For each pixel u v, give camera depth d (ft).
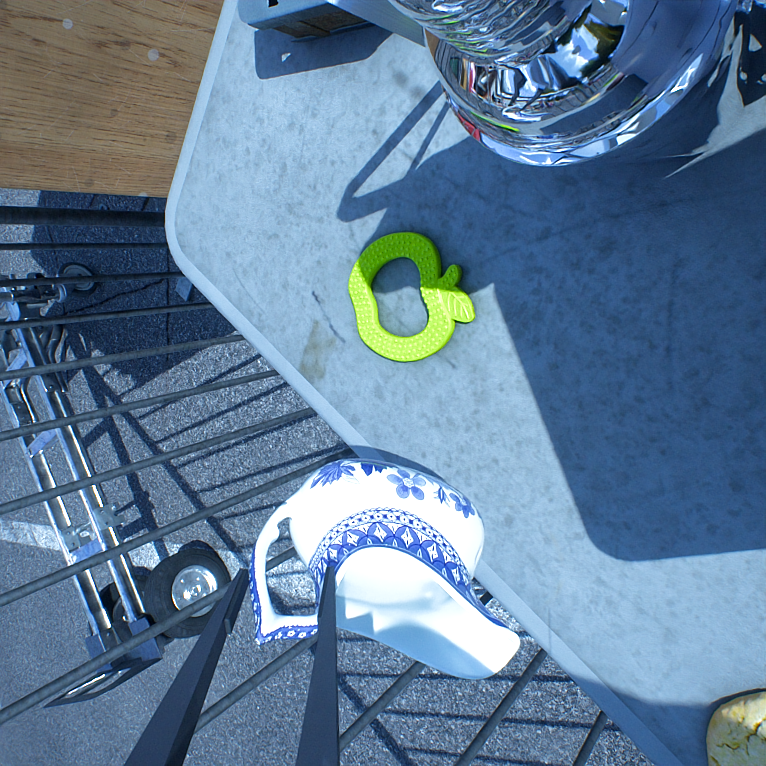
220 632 0.766
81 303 7.024
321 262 1.498
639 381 1.096
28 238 7.505
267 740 6.375
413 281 1.347
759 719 1.039
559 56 0.491
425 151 1.270
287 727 6.117
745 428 1.008
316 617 0.844
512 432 1.268
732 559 1.057
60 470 8.163
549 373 1.196
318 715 0.631
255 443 5.601
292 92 1.455
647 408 1.096
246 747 6.645
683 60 0.525
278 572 5.746
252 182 1.590
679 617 1.130
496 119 0.567
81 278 3.915
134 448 6.908
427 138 1.262
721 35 0.513
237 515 5.969
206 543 6.385
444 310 1.283
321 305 1.524
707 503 1.065
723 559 1.066
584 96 0.515
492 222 1.210
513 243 1.191
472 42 0.468
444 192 1.261
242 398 5.594
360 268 1.394
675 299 1.036
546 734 4.266
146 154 2.280
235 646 6.413
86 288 6.556
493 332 1.252
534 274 1.177
